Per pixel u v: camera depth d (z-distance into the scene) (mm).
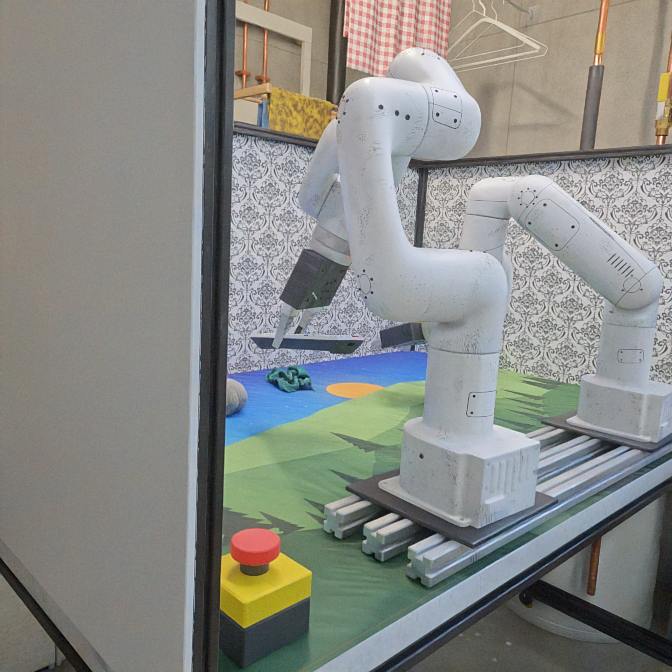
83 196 446
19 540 603
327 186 906
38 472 554
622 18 2008
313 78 2801
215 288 367
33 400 551
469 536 625
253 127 1368
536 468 700
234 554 495
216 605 398
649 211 1390
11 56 525
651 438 979
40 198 505
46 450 536
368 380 1456
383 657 535
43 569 560
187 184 347
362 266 638
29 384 555
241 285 1431
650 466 974
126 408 421
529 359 1620
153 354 389
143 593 421
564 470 911
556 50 2167
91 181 435
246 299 1447
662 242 1375
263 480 830
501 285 671
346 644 507
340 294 1660
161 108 361
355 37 1644
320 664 482
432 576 594
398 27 1761
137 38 374
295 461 906
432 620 582
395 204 633
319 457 928
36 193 510
